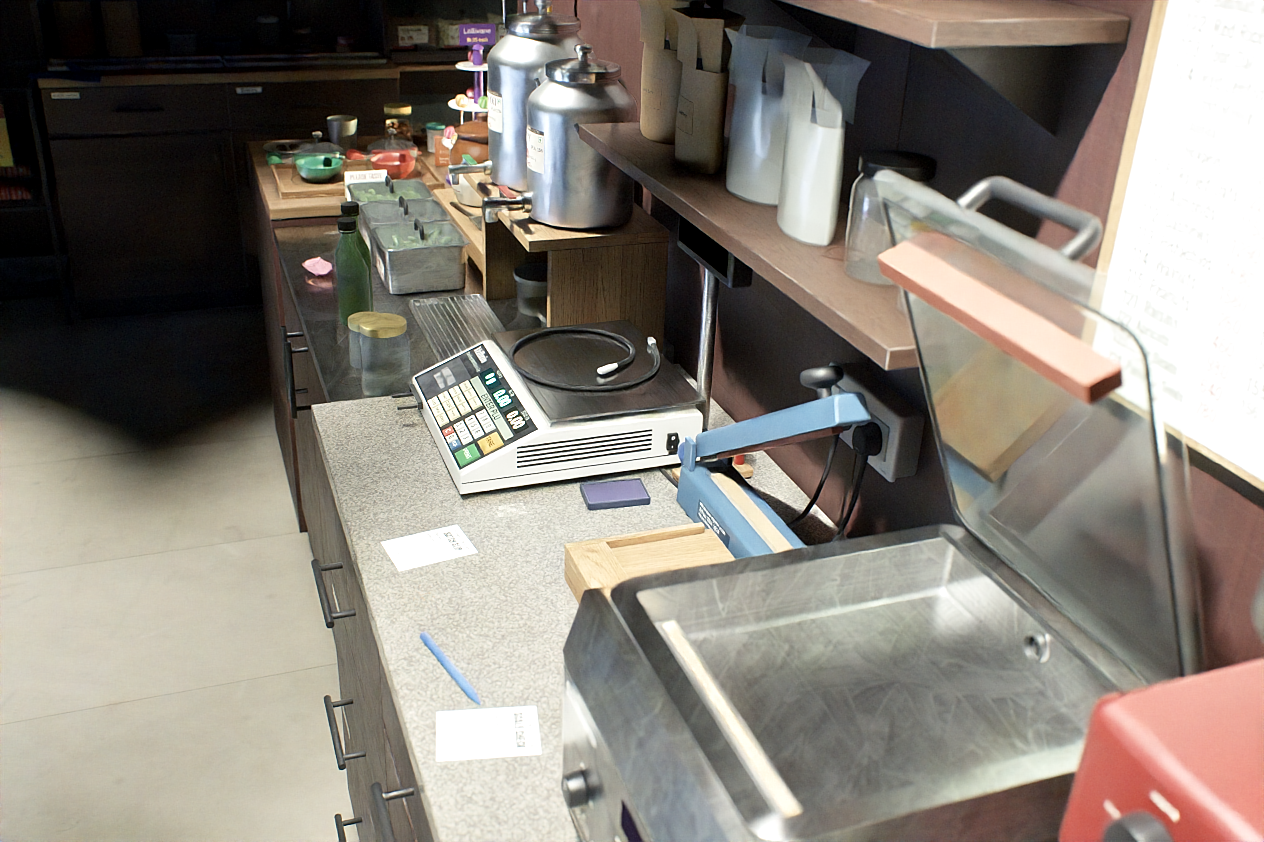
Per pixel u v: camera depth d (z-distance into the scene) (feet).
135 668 8.996
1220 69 3.117
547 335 6.418
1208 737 2.281
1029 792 2.885
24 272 15.991
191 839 7.537
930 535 3.850
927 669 3.557
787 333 5.743
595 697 3.357
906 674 3.532
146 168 14.265
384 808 4.290
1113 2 3.536
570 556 4.868
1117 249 3.541
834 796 3.075
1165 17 3.279
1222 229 3.172
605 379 5.944
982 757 3.227
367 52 15.646
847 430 5.013
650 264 6.829
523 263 8.176
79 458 11.813
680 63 5.694
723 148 5.453
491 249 8.054
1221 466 3.363
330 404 6.387
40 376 13.442
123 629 9.412
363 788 6.449
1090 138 3.691
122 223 14.434
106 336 14.511
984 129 4.167
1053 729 3.340
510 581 4.979
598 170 6.558
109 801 7.795
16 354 13.943
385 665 4.545
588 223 6.675
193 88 14.072
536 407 5.713
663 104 5.820
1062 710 3.413
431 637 4.620
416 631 4.650
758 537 4.975
